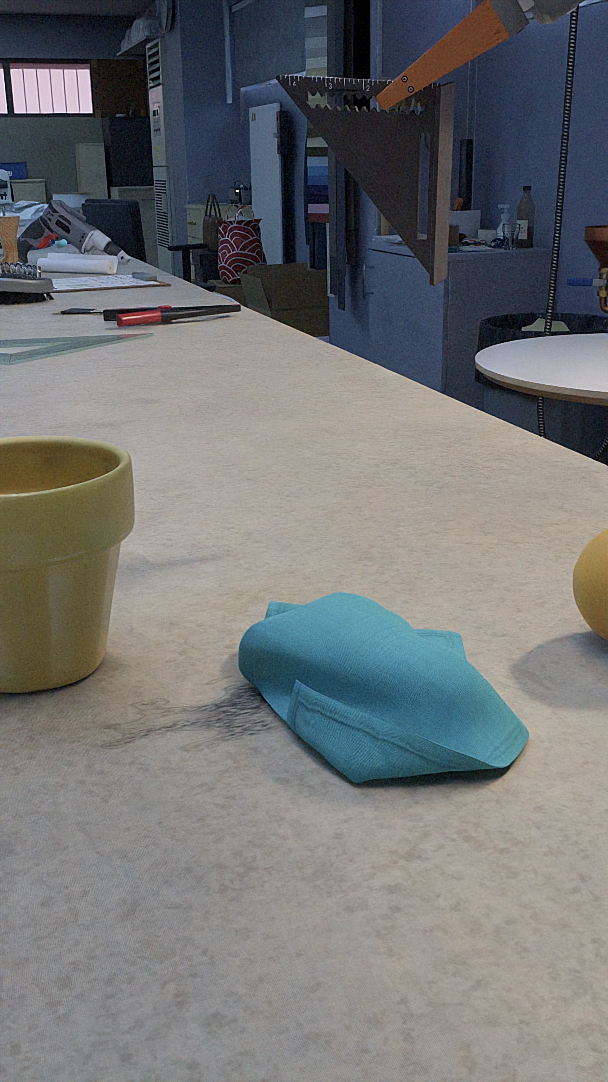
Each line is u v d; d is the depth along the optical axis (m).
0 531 0.432
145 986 0.309
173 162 7.519
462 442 0.897
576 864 0.359
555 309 3.754
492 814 0.387
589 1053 0.283
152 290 2.026
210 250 6.222
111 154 9.765
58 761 0.426
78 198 6.136
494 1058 0.282
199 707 0.464
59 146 9.983
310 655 0.447
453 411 1.010
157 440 0.923
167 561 0.639
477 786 0.405
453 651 0.440
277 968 0.315
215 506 0.740
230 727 0.447
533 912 0.337
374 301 4.191
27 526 0.434
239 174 7.287
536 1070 0.278
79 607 0.469
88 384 1.161
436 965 0.315
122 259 2.567
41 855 0.368
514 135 3.881
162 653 0.518
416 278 3.793
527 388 1.670
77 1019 0.297
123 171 9.822
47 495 0.434
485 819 0.385
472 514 0.714
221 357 1.309
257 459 0.858
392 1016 0.296
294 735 0.443
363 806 0.393
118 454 0.492
